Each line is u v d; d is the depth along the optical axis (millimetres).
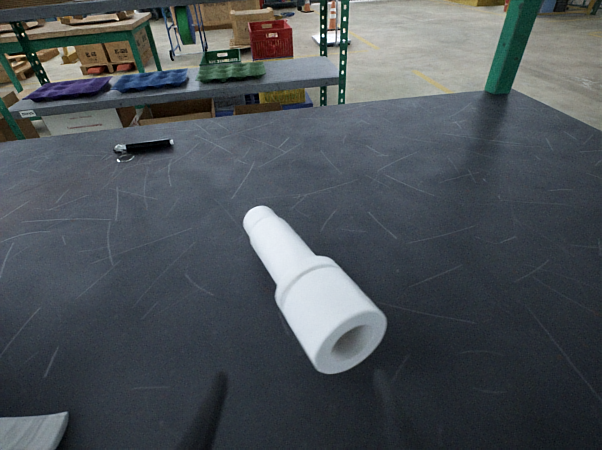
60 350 271
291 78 1772
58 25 2633
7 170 529
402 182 441
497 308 281
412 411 222
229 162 508
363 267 326
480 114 606
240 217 399
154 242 371
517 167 457
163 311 297
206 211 412
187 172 491
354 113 637
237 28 4731
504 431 209
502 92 679
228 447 211
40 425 219
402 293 299
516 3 587
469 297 292
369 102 680
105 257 356
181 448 116
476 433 209
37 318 297
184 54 4757
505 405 221
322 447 208
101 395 240
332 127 591
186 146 561
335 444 209
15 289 326
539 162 464
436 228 366
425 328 270
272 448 209
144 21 2747
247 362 255
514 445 203
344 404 228
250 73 1800
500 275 309
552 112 600
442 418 217
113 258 354
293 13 7754
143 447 213
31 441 210
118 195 451
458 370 242
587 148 490
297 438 213
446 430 212
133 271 337
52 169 522
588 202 388
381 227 372
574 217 368
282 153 523
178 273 332
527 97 664
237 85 1726
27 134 2036
